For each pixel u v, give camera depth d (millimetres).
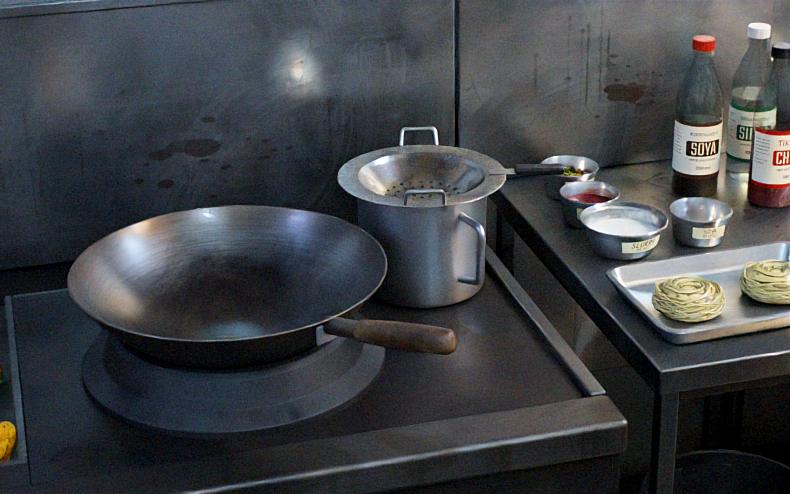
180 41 2240
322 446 1799
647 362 1929
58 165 2262
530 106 2436
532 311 2112
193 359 1833
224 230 2138
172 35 2234
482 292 2195
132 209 2321
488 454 1806
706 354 1930
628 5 2414
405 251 2111
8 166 2242
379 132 2382
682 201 2272
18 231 2285
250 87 2297
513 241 2526
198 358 1828
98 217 2311
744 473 2402
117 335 1854
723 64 2502
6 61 2183
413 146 2260
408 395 1930
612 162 2516
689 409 3003
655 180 2463
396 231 2103
